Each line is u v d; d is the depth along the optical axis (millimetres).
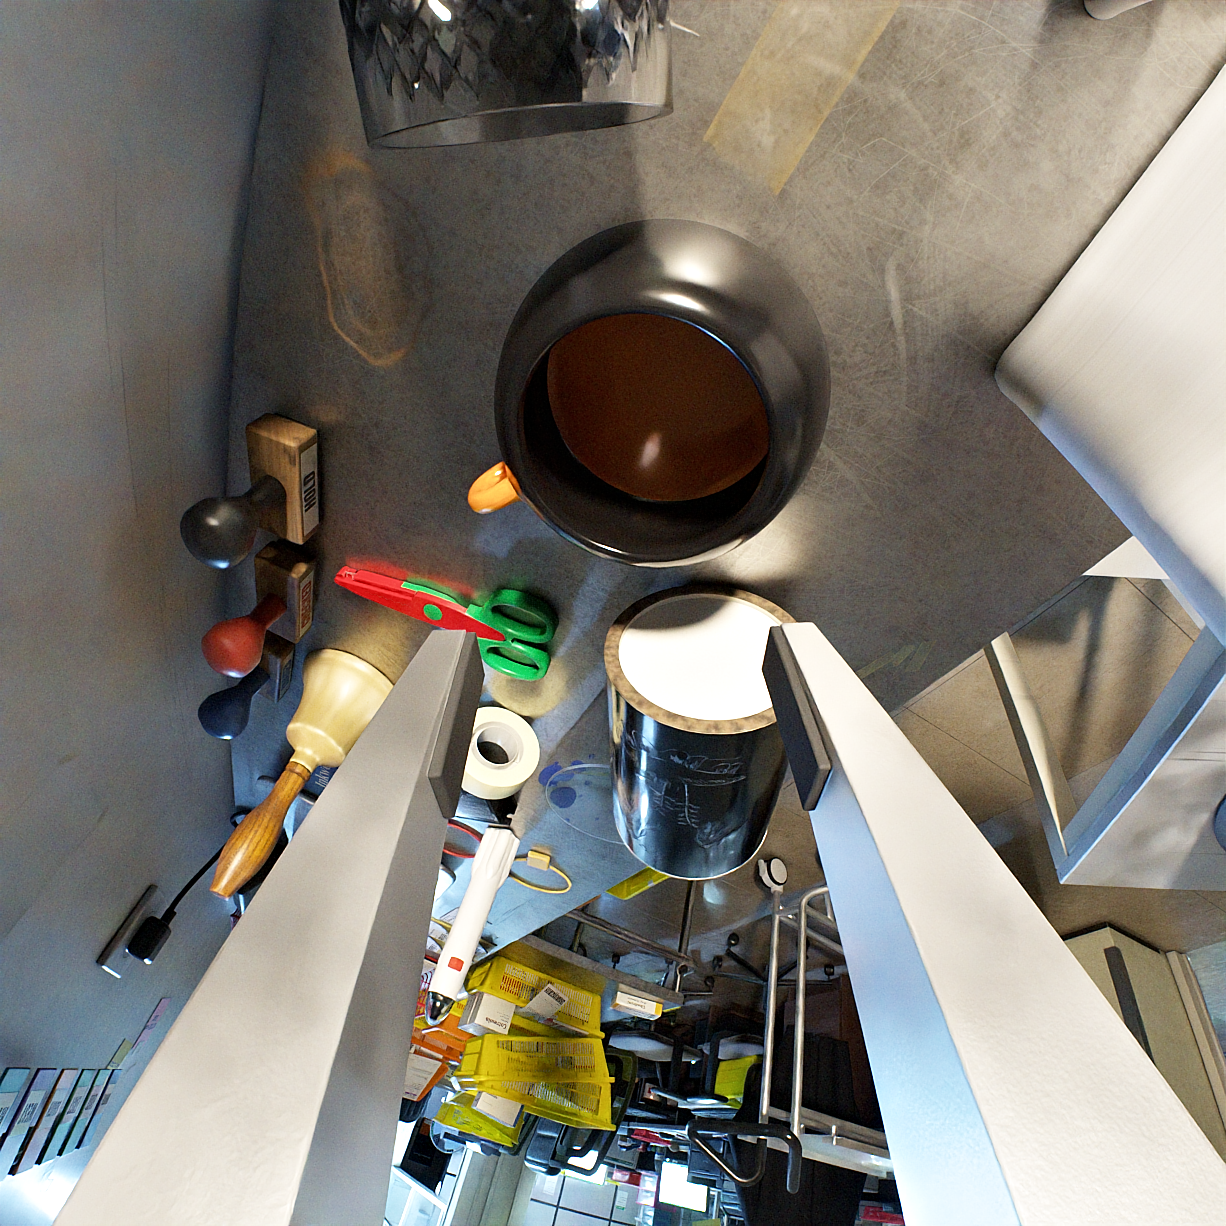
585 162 174
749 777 229
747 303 145
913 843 64
